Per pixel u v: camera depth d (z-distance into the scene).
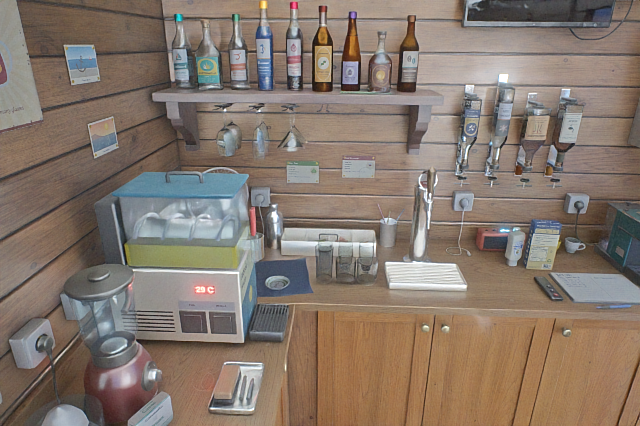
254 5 1.738
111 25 1.380
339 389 1.736
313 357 1.699
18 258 1.001
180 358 1.266
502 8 1.619
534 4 1.610
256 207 2.061
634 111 1.824
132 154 1.538
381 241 1.981
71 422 0.846
